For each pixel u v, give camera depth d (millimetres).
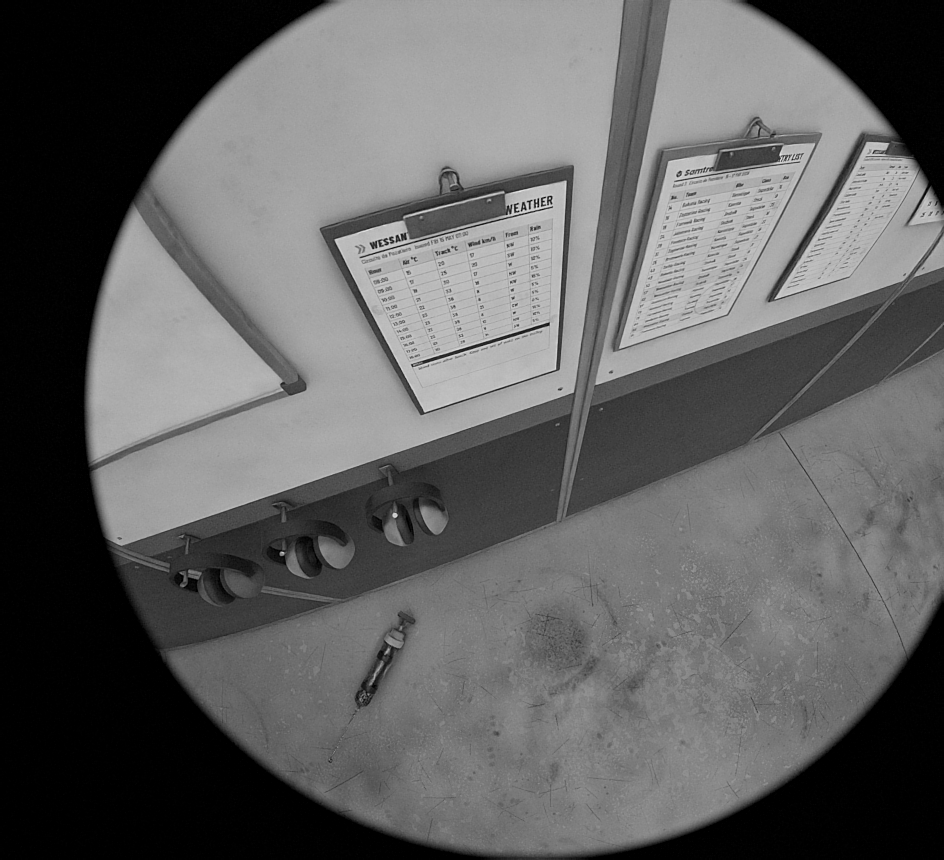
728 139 373
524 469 958
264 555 644
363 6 194
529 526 1503
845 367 1331
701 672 1352
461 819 1121
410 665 1381
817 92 348
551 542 1602
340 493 711
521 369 571
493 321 465
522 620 1459
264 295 336
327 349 420
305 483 635
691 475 1733
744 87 327
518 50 251
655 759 1214
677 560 1557
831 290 757
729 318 697
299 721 1267
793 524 1611
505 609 1479
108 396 327
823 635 1386
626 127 328
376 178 293
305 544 712
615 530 1621
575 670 1371
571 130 317
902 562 1498
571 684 1348
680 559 1558
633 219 425
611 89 296
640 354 688
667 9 248
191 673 1311
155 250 250
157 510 534
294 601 1243
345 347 427
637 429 1017
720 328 716
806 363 1101
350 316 395
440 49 234
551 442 877
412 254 352
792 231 543
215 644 1385
